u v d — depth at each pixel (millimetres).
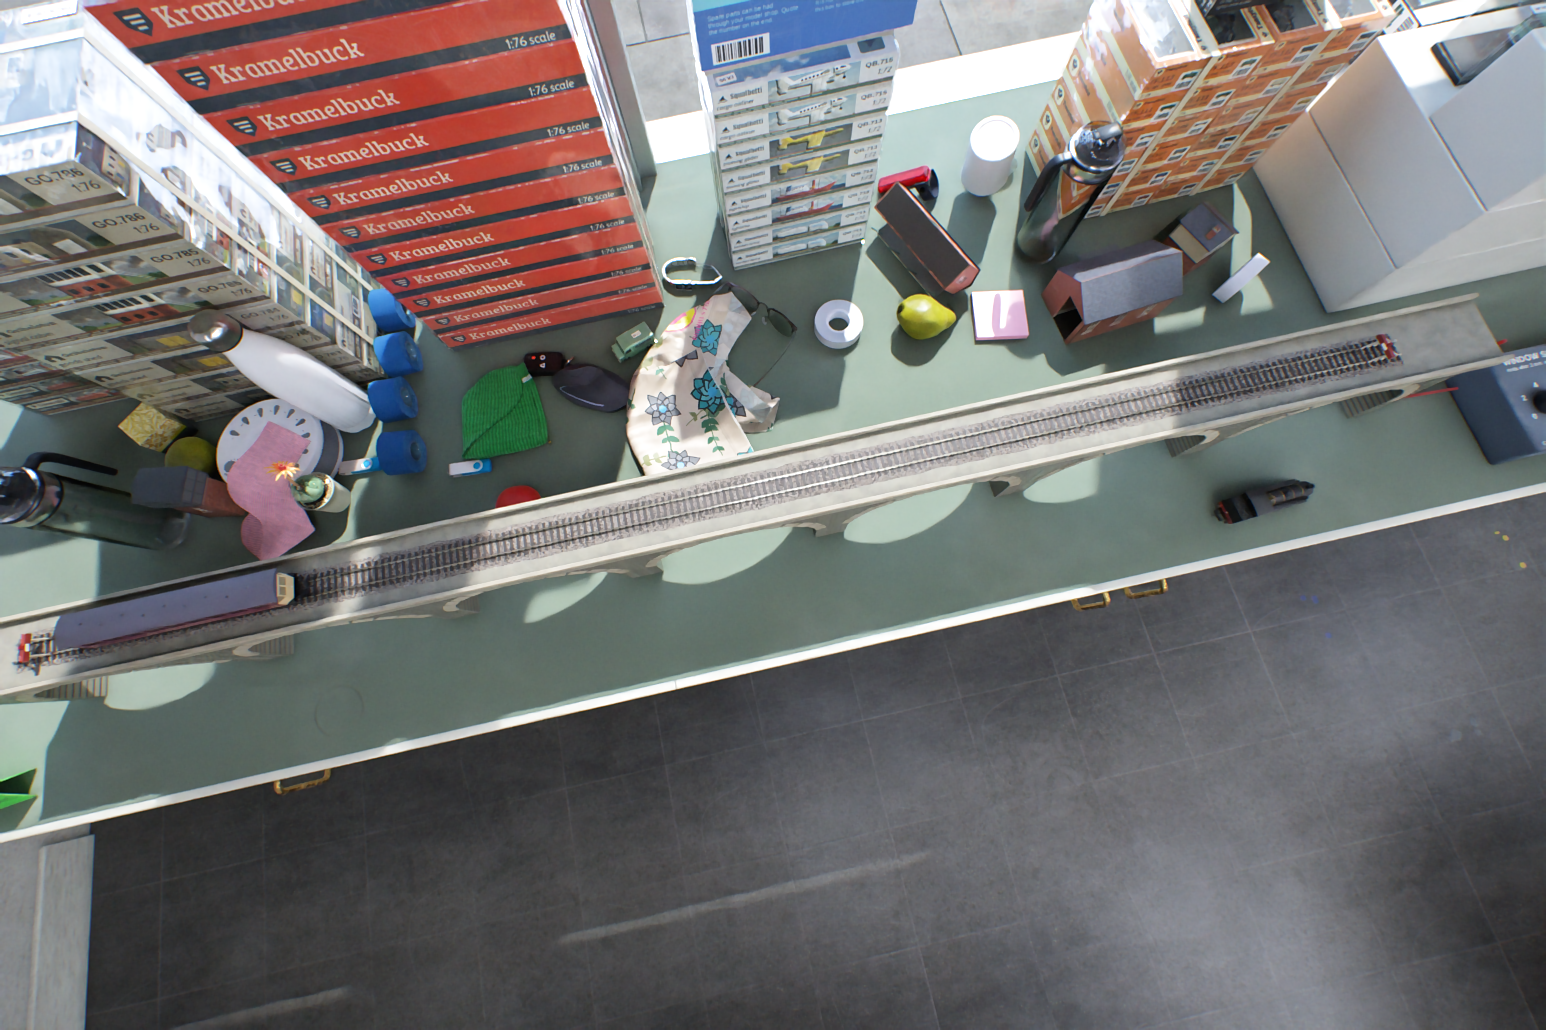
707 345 934
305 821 1387
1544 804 1306
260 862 1370
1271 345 730
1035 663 1414
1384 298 922
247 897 1353
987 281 968
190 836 1388
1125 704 1385
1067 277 883
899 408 921
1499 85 685
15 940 1233
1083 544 861
